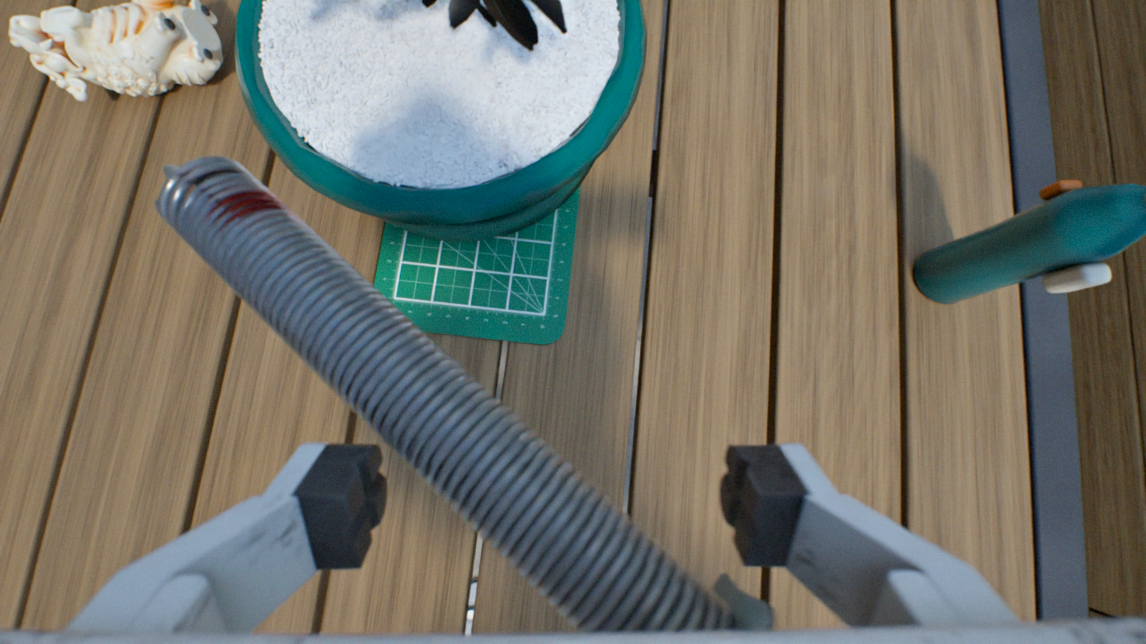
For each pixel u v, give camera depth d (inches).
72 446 12.31
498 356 13.21
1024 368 13.66
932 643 2.11
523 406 12.88
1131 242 9.17
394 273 13.30
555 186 10.18
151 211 13.50
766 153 14.43
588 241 13.76
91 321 12.96
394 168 9.91
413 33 10.08
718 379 13.18
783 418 13.04
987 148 14.72
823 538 3.34
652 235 13.97
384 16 10.14
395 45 10.11
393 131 9.91
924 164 14.55
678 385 13.11
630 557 3.52
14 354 12.70
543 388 12.98
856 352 13.42
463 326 13.10
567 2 10.56
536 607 12.01
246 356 12.88
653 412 12.96
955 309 13.76
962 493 12.84
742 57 15.00
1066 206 9.68
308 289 4.05
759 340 13.41
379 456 3.99
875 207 14.23
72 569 11.79
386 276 13.28
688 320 13.44
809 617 12.16
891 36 15.70
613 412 12.93
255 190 4.56
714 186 14.19
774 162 14.42
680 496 12.60
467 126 9.88
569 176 10.23
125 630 2.37
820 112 14.73
